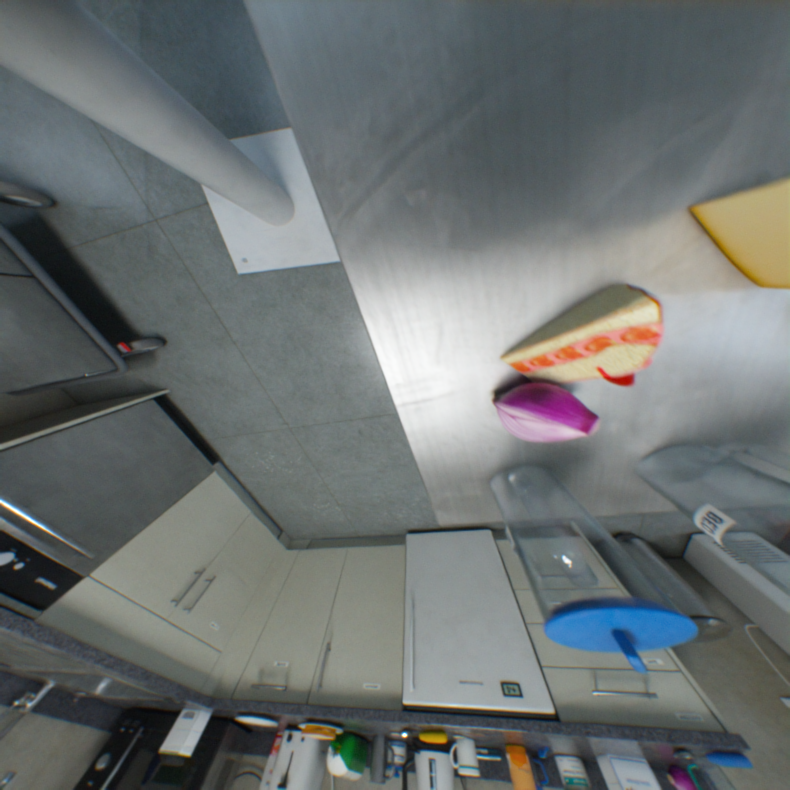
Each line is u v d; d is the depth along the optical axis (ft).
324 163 0.586
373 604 4.435
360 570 5.083
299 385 3.994
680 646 4.282
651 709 2.833
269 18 0.484
